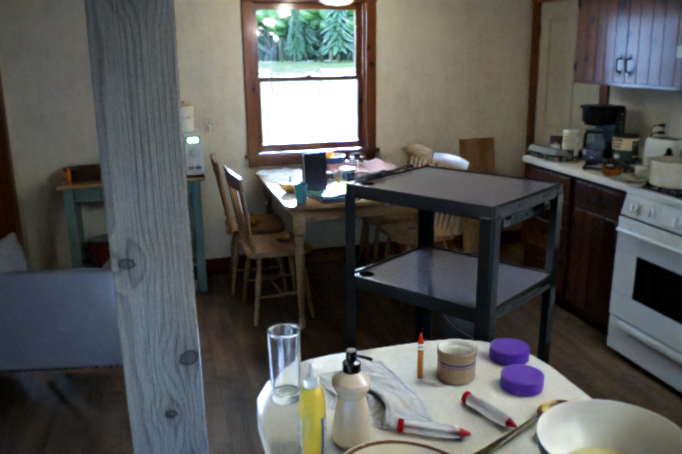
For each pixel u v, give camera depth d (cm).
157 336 132.9
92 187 399.3
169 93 121.8
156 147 123.6
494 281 223.4
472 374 129.8
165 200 126.5
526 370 128.6
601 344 351.4
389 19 467.9
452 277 263.6
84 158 433.7
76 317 263.6
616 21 362.9
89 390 309.8
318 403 102.7
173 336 133.9
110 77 118.2
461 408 120.9
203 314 400.9
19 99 413.4
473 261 283.4
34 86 414.0
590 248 358.3
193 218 454.5
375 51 469.1
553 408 102.7
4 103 392.8
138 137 122.2
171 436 139.4
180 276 131.2
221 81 446.2
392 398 121.4
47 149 425.8
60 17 408.2
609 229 341.1
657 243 288.7
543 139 502.1
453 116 500.6
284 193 385.5
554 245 258.1
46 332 263.8
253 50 447.0
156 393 136.0
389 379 132.0
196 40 434.9
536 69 500.0
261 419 118.2
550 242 264.6
